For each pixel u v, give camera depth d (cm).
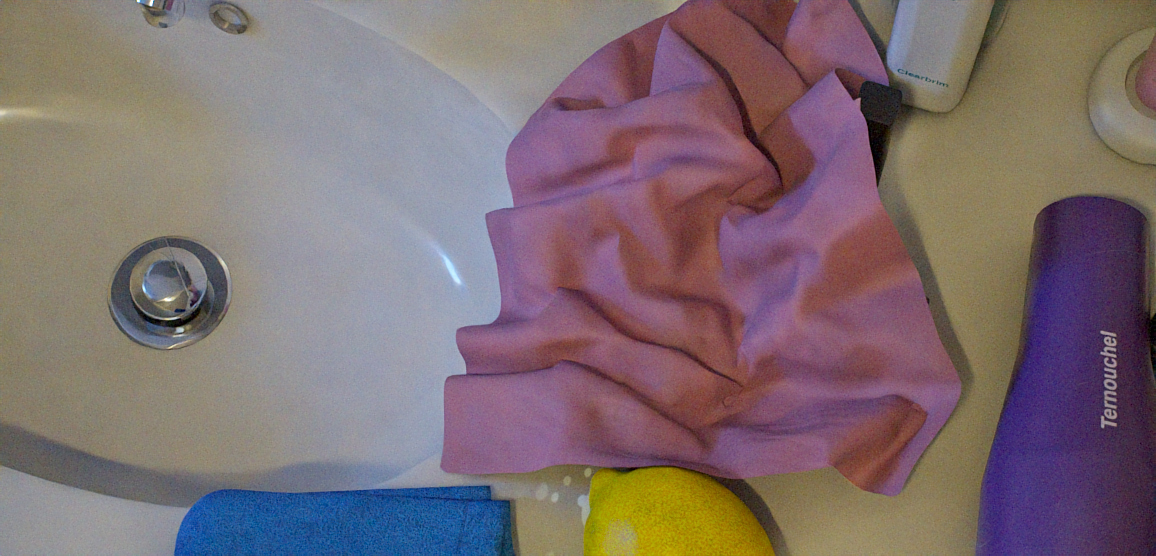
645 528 102.3
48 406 126.7
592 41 119.7
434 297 128.7
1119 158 117.3
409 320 128.6
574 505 110.0
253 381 127.6
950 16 108.8
